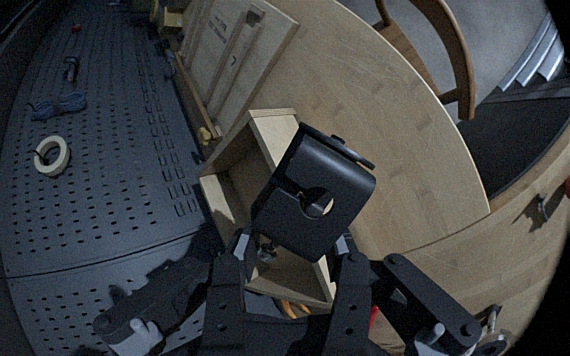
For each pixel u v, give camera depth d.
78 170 0.394
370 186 0.070
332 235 0.076
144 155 0.514
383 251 0.197
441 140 0.131
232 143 0.302
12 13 0.272
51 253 0.253
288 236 0.084
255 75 0.330
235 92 0.387
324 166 0.075
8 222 0.209
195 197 0.517
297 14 0.248
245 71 0.349
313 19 0.230
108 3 0.906
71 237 0.303
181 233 0.444
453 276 0.101
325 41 0.226
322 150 0.078
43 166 0.310
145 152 0.520
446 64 0.518
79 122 0.458
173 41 0.703
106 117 0.514
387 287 0.051
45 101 0.380
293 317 0.359
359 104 0.210
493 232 0.065
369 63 0.186
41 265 0.221
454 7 0.354
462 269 0.092
